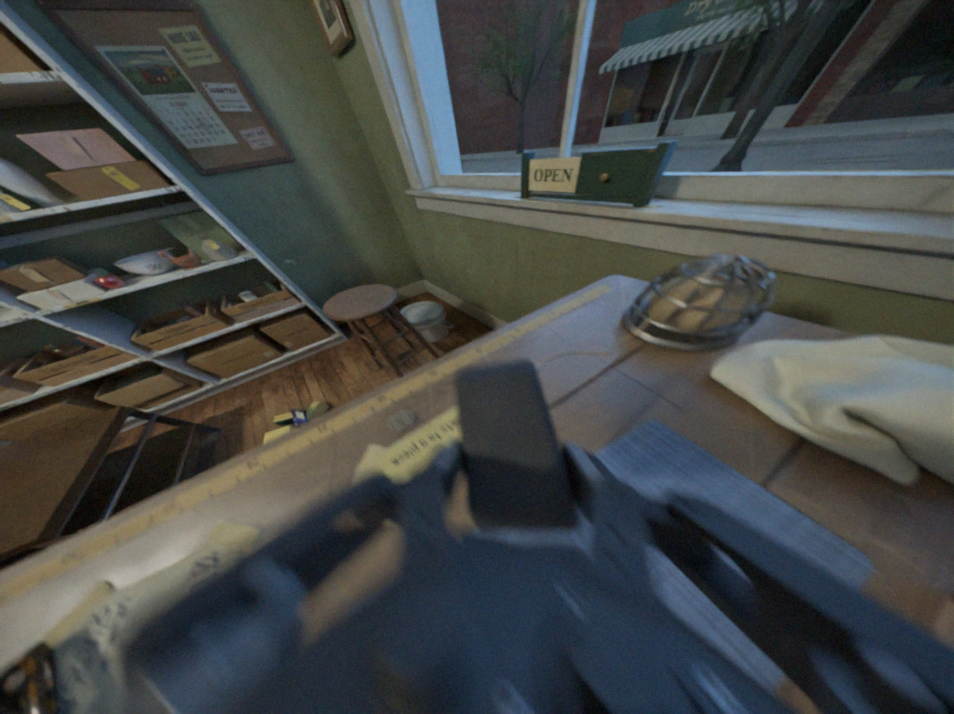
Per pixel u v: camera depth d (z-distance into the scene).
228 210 1.215
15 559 0.839
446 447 0.118
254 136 1.090
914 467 0.178
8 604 0.190
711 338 0.288
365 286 1.103
